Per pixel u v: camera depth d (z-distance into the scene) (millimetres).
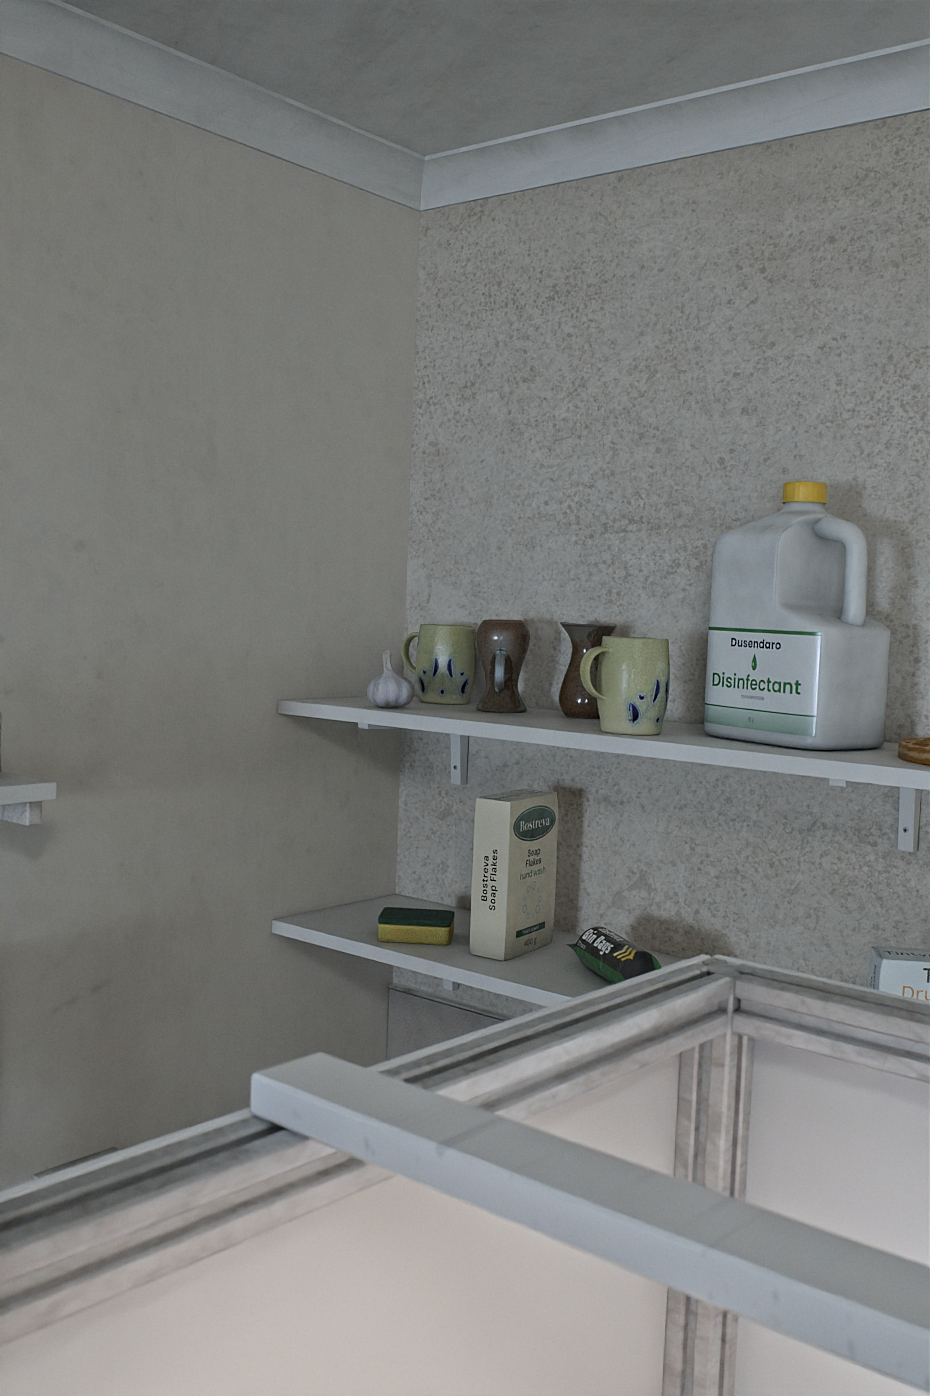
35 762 1524
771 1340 734
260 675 1779
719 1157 717
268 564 1776
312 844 1878
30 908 1533
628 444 1740
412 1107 466
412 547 1980
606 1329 697
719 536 1508
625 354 1739
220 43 1512
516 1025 613
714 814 1678
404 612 1991
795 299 1588
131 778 1630
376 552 1935
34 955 1542
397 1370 571
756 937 1646
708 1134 721
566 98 1637
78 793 1572
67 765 1558
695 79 1562
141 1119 1680
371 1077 494
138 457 1602
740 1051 728
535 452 1834
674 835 1715
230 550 1723
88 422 1545
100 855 1603
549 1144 438
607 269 1752
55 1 1409
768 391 1614
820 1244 375
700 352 1670
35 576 1506
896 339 1513
